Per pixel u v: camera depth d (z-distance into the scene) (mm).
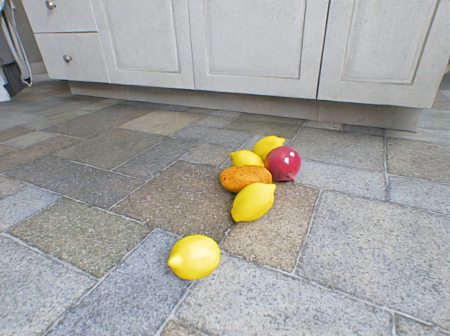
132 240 463
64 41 1221
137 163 720
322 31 757
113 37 1092
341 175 631
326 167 667
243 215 470
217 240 456
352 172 642
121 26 1048
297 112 991
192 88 1034
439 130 857
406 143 778
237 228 481
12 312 354
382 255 416
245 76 920
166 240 460
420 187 577
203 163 707
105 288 380
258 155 669
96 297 368
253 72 904
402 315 333
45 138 910
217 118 1035
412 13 658
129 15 1009
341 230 468
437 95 1227
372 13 691
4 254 445
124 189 608
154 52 1035
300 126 929
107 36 1100
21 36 2091
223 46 904
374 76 754
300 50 811
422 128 877
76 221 513
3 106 1311
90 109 1214
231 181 540
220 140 841
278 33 810
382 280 377
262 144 665
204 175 652
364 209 517
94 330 328
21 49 1771
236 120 1006
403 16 668
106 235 476
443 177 610
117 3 1009
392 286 368
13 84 1534
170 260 340
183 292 370
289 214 511
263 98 1024
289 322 329
